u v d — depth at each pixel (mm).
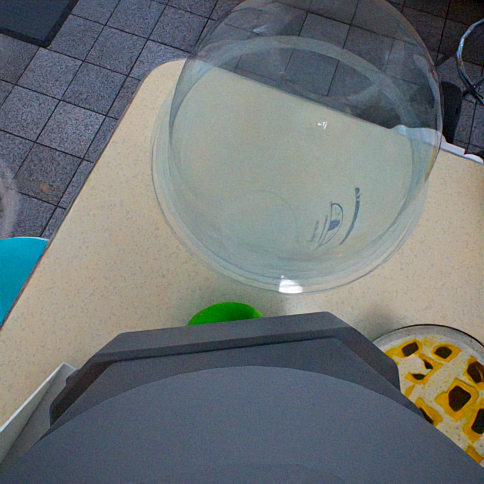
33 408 172
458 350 137
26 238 511
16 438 176
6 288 477
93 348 192
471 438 104
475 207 224
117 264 206
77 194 217
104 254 207
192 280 205
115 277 203
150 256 208
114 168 223
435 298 207
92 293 200
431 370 140
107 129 1058
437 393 127
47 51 1130
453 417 114
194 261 208
